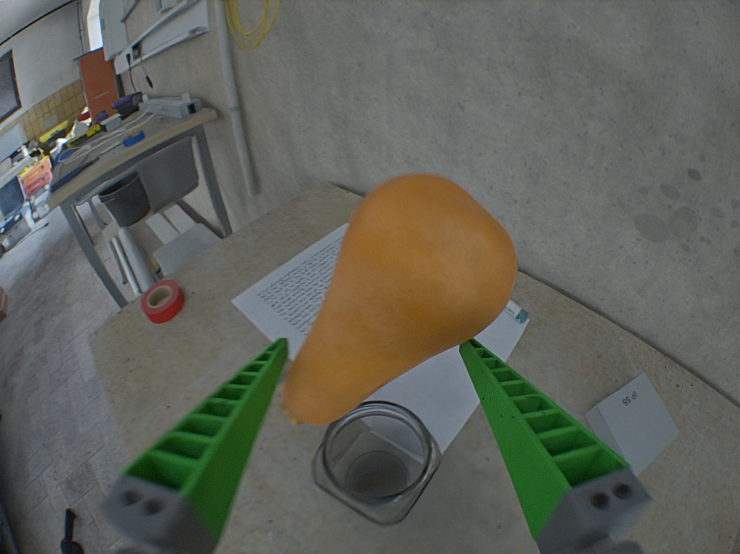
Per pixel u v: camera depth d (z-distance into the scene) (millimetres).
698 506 133
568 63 235
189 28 626
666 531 134
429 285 94
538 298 376
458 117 367
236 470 73
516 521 195
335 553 186
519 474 69
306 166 641
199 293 394
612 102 226
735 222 168
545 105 283
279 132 637
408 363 114
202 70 709
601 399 267
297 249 453
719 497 123
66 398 931
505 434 82
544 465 57
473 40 289
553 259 384
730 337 209
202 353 326
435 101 375
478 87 324
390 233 97
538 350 321
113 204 1262
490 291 97
